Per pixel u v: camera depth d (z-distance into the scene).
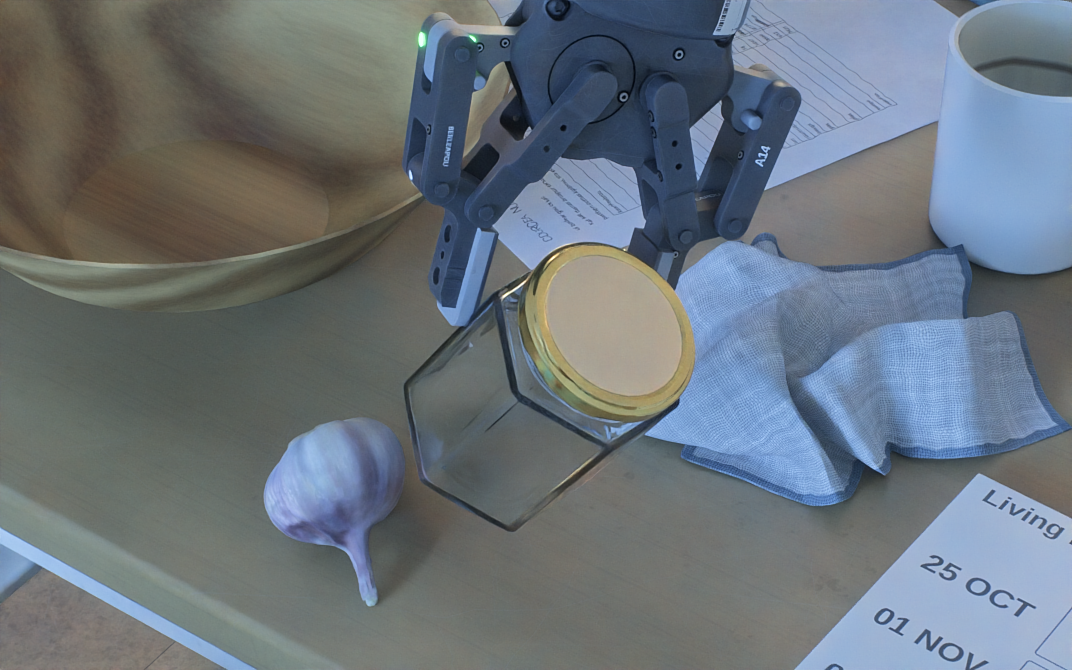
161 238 1.003
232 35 1.074
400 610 0.842
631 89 0.775
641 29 0.742
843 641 0.824
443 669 0.820
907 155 1.070
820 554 0.867
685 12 0.739
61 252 0.989
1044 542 0.864
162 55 1.071
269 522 0.877
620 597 0.849
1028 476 0.902
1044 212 0.974
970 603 0.839
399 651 0.827
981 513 0.876
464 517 0.880
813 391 0.888
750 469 0.901
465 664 0.822
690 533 0.875
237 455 0.905
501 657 0.825
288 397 0.933
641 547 0.869
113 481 0.893
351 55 1.057
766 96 0.799
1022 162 0.959
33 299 0.979
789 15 1.163
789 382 0.895
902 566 0.853
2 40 1.037
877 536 0.875
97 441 0.911
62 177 1.029
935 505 0.889
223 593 0.848
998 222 0.983
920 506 0.888
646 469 0.902
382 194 1.001
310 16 1.067
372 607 0.843
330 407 0.928
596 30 0.760
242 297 0.916
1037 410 0.929
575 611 0.843
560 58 0.760
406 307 0.978
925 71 1.124
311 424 0.920
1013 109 0.945
